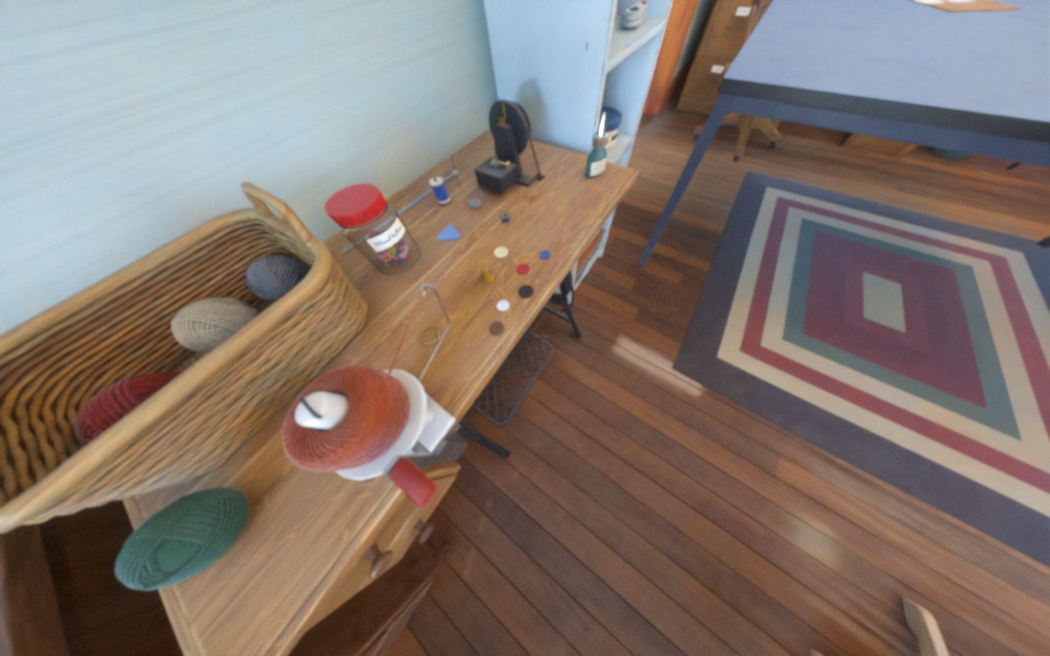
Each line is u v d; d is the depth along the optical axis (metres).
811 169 1.705
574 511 0.811
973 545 0.725
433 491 0.160
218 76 0.308
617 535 0.776
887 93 0.559
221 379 0.224
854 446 0.861
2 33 0.213
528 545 0.774
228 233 0.320
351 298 0.313
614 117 0.772
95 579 0.267
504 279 0.383
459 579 0.742
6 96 0.224
